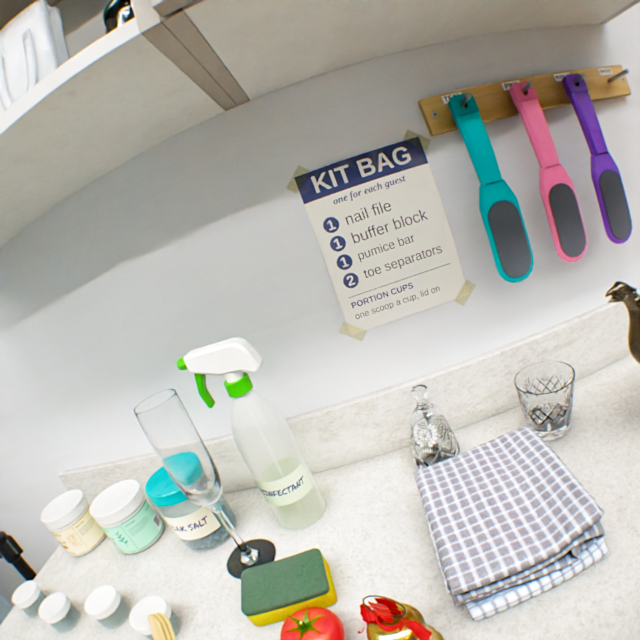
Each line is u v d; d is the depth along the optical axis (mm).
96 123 309
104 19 312
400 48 395
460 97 387
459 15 323
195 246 485
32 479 622
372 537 386
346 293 492
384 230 469
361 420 522
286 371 525
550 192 401
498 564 234
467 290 486
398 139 441
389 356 514
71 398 558
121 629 317
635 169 423
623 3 286
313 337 511
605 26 364
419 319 499
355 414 520
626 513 258
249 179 461
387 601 211
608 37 370
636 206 438
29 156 292
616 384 440
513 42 392
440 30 359
